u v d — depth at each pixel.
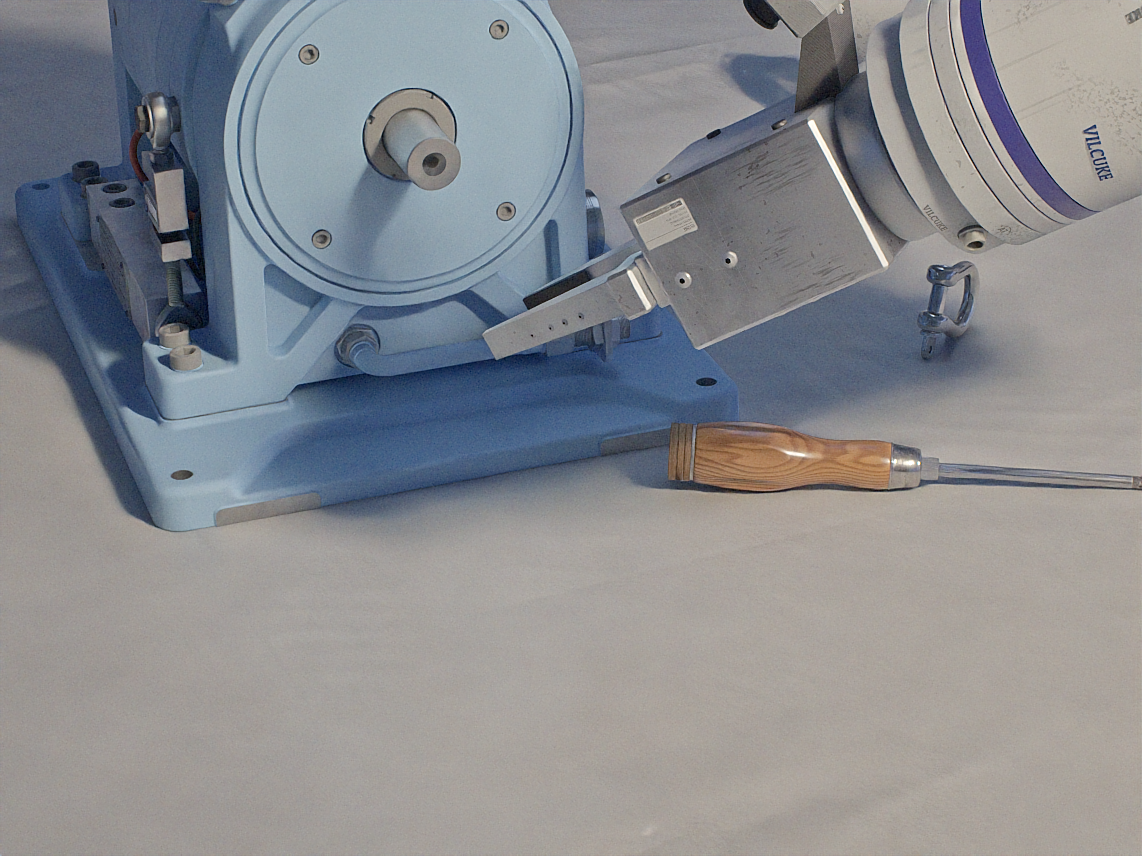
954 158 1.038
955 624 1.218
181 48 1.354
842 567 1.265
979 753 1.129
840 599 1.240
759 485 1.322
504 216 1.364
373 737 1.154
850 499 1.321
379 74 1.315
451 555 1.286
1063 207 1.048
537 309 1.152
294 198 1.326
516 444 1.354
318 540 1.303
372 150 1.328
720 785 1.115
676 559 1.276
